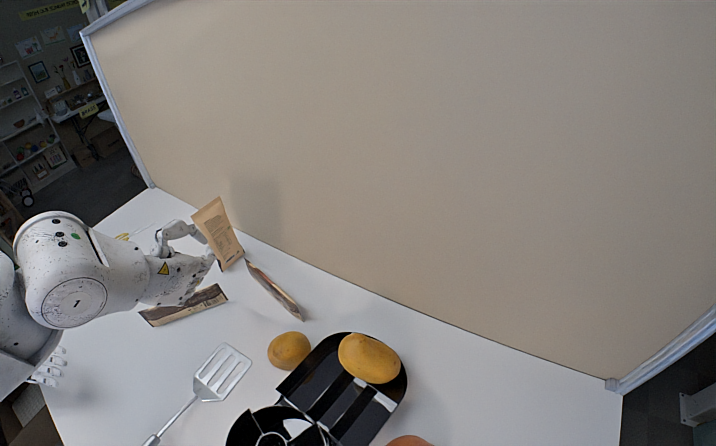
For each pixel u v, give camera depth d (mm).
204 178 695
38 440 751
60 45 2543
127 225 807
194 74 469
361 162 408
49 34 2375
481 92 272
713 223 207
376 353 391
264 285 576
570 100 231
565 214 300
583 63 206
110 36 543
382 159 387
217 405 427
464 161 329
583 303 355
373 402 422
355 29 291
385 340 523
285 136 451
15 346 156
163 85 544
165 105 589
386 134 360
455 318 521
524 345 471
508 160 301
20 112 2397
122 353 485
